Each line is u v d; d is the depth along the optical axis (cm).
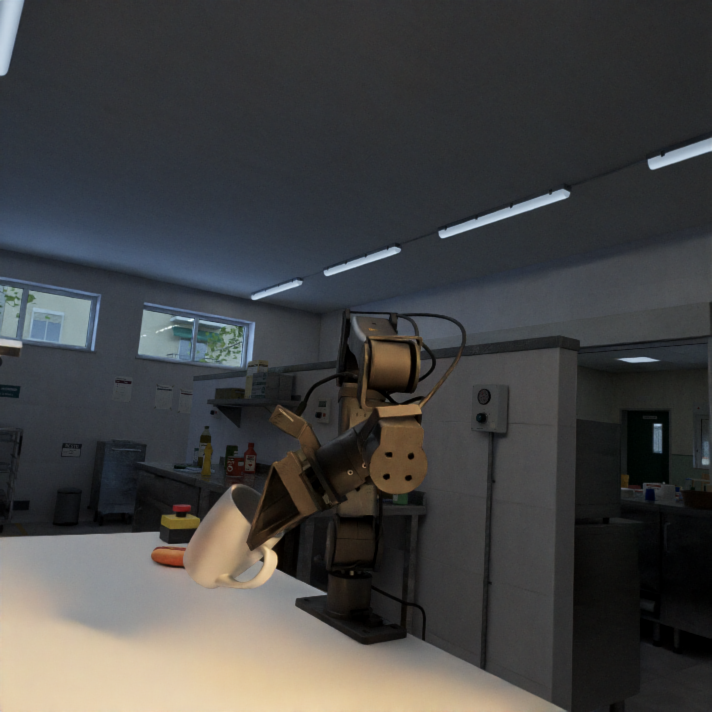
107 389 694.6
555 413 227.8
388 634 78.6
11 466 622.2
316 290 732.5
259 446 425.3
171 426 735.2
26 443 642.4
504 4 235.2
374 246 546.9
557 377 229.1
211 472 373.0
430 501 276.7
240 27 259.4
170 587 97.0
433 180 399.2
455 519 262.5
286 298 788.5
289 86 301.4
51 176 436.3
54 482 655.5
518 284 579.4
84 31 269.2
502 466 245.2
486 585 240.6
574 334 516.5
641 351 1010.6
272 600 93.6
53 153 397.5
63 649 68.4
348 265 590.8
